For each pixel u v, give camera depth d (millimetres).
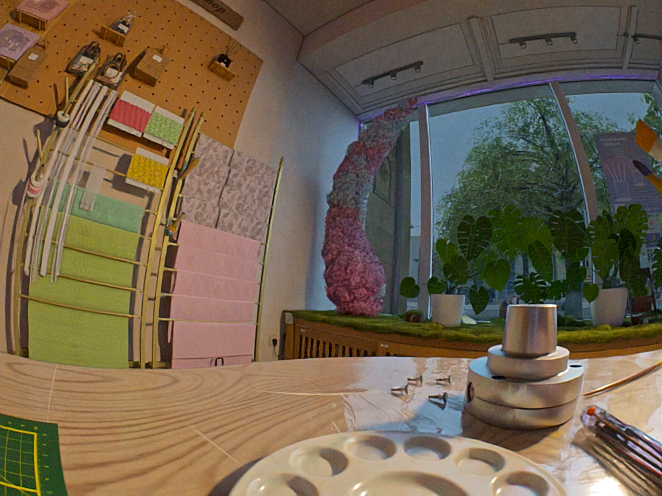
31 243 566
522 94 2252
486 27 1582
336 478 96
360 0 1888
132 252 1029
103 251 898
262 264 1734
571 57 1513
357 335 1574
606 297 988
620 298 920
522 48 1672
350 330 1611
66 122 650
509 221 1717
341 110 2915
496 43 1723
